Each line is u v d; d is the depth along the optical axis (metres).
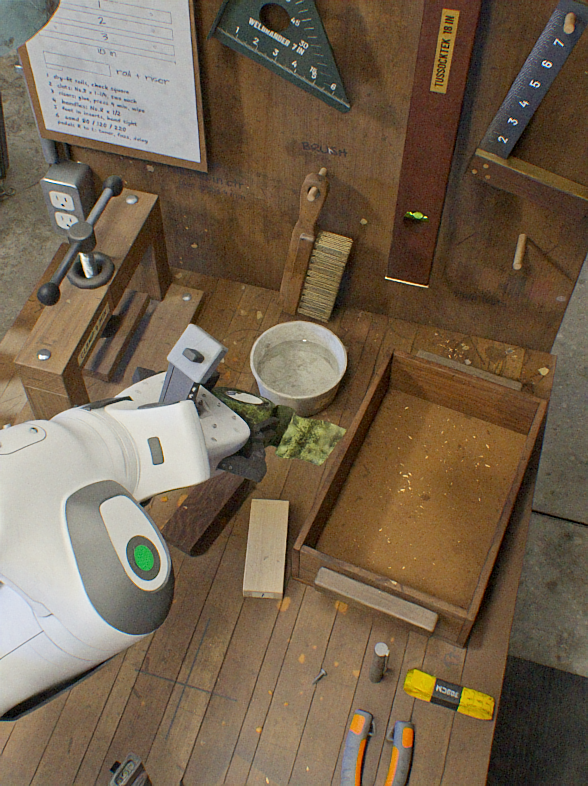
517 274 1.223
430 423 1.242
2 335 2.465
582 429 2.292
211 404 0.851
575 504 2.173
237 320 1.357
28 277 2.584
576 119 1.018
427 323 1.349
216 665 1.064
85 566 0.631
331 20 1.011
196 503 1.162
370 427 1.239
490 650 1.073
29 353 1.077
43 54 1.115
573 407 2.330
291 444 0.922
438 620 1.042
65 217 1.326
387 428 1.238
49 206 1.319
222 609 1.102
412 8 0.973
